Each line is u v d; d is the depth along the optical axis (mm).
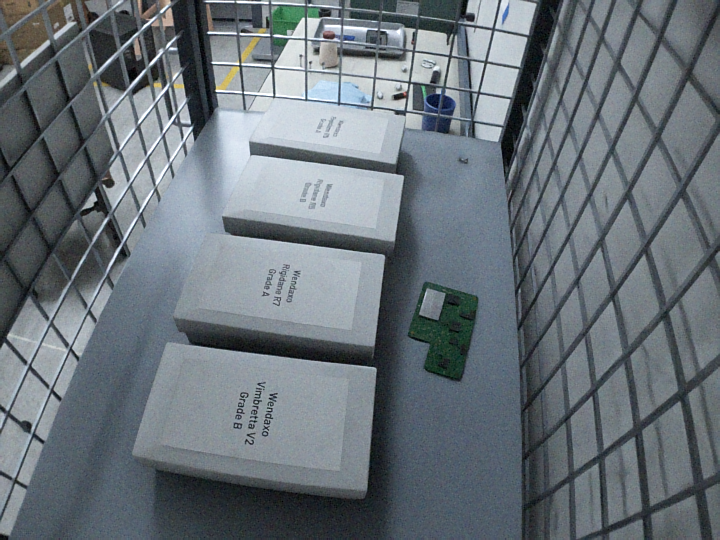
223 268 478
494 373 476
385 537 373
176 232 570
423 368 477
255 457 363
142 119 548
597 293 408
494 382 470
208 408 386
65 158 423
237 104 2910
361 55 1561
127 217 2266
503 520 384
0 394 1631
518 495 399
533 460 490
